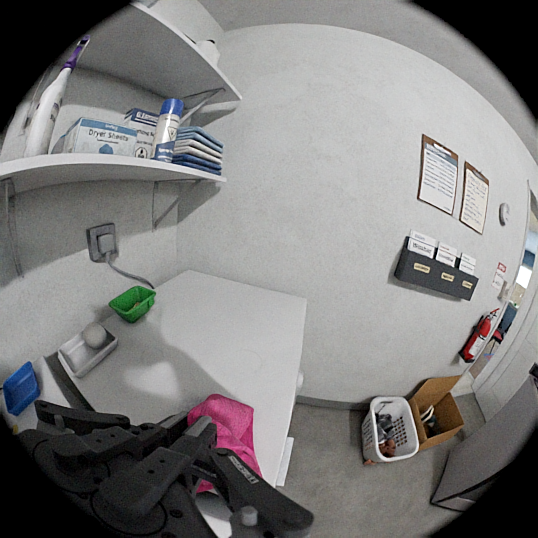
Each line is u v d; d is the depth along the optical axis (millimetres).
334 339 835
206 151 480
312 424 922
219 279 757
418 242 576
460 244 520
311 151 575
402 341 755
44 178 95
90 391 172
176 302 543
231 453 51
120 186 422
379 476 459
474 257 506
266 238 738
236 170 661
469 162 359
